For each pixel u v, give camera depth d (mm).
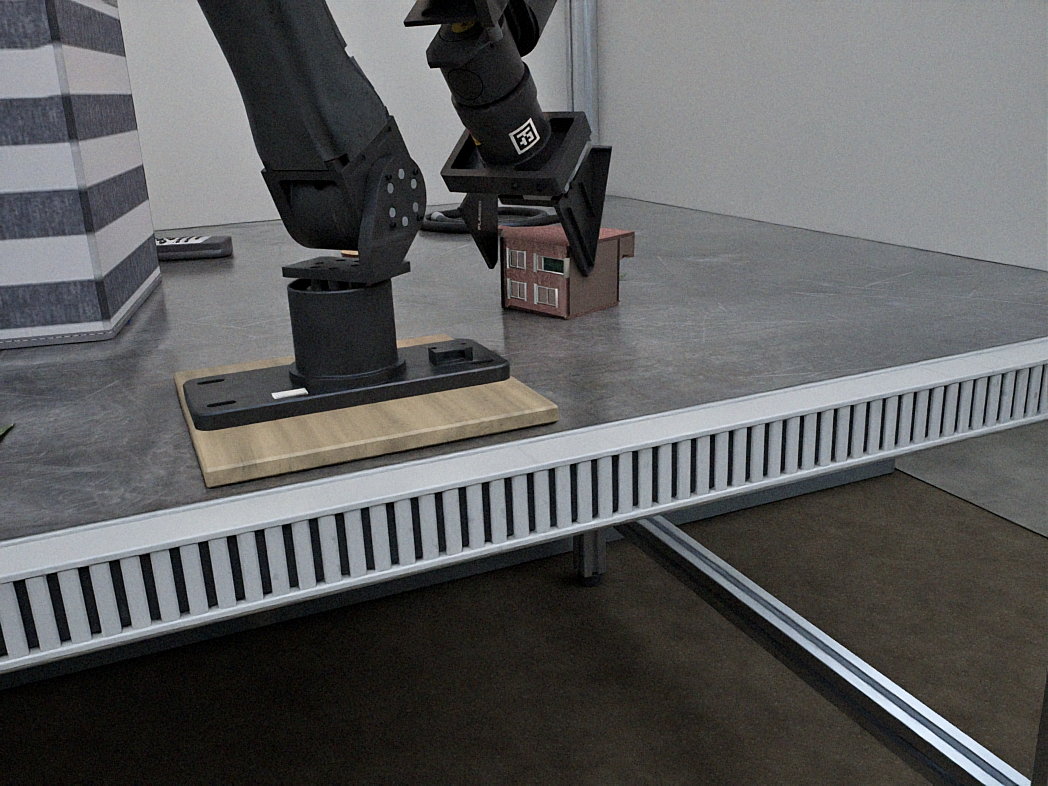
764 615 1292
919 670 1537
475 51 634
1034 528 1982
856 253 1001
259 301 891
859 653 1589
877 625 1667
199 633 1694
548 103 1597
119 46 918
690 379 607
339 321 540
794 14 1127
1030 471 2259
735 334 708
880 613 1704
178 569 431
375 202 525
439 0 640
